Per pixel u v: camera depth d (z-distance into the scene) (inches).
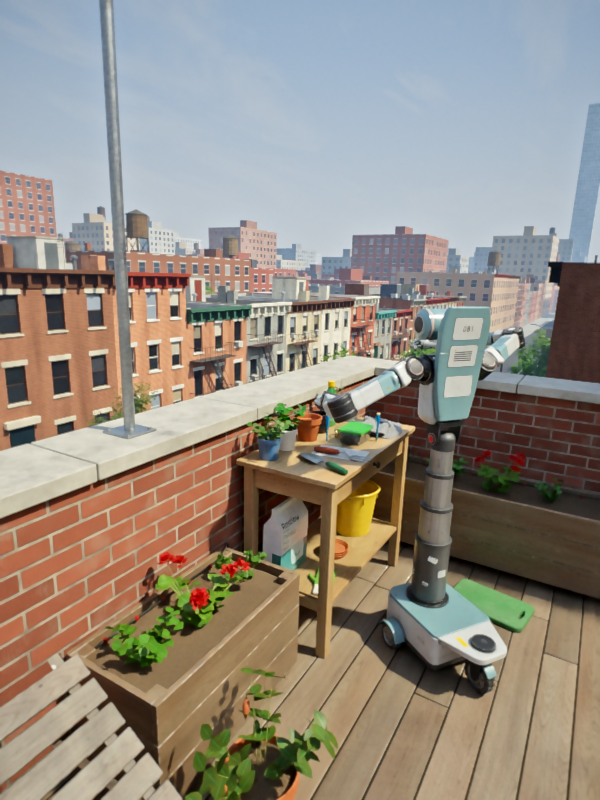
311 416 104.30
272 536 94.02
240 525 96.57
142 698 58.08
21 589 59.07
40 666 62.87
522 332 95.80
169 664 64.86
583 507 114.46
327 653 91.63
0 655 58.03
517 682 87.06
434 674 88.29
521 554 113.72
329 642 91.67
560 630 100.42
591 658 93.15
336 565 101.82
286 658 83.76
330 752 54.00
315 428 100.47
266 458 90.16
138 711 58.93
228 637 68.18
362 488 119.04
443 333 79.20
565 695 84.61
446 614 90.37
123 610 73.59
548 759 73.17
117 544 70.72
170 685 61.68
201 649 67.70
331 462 87.25
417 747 74.42
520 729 77.95
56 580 63.01
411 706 81.51
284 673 83.96
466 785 69.04
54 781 44.11
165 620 68.23
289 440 95.22
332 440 102.87
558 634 99.26
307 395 109.26
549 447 122.78
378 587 112.55
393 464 132.34
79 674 51.22
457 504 118.89
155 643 61.60
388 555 120.90
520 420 124.89
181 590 80.07
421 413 86.00
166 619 67.98
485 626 87.78
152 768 48.67
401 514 118.80
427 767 71.51
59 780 44.35
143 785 47.31
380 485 128.03
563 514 107.62
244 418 90.41
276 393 105.14
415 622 89.02
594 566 106.57
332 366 138.55
